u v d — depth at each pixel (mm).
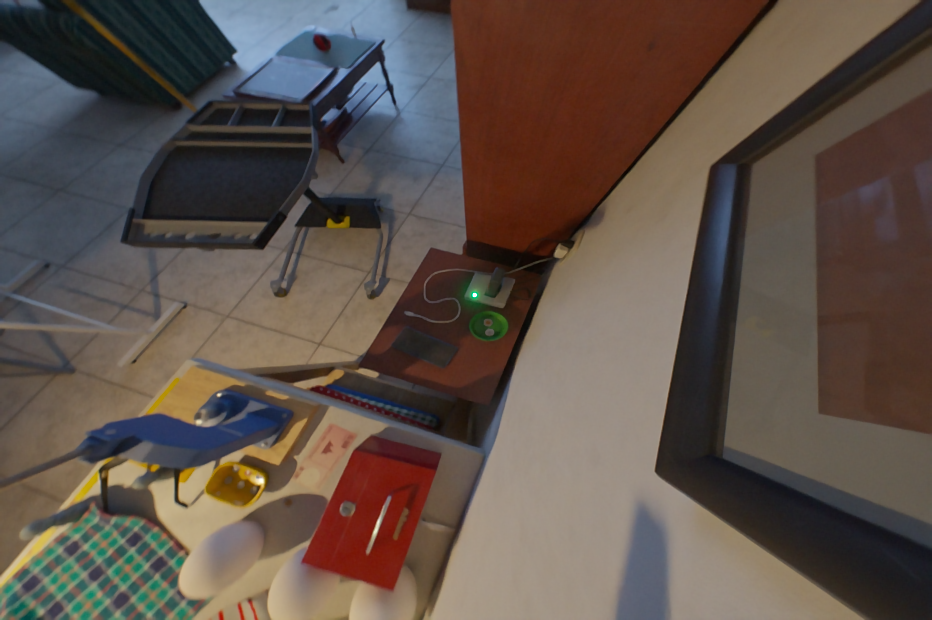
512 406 485
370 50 1585
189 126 918
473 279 689
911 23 90
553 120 362
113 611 422
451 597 340
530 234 693
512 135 405
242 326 1390
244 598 431
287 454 496
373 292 1414
